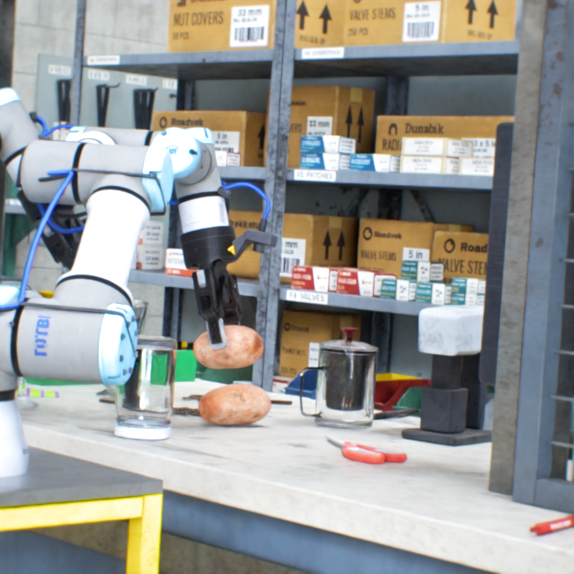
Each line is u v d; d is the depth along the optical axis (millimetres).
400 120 4533
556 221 1836
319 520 1852
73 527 2273
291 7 4496
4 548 2398
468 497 1882
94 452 2139
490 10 4335
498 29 4362
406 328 4815
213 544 2080
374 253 4644
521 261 1904
